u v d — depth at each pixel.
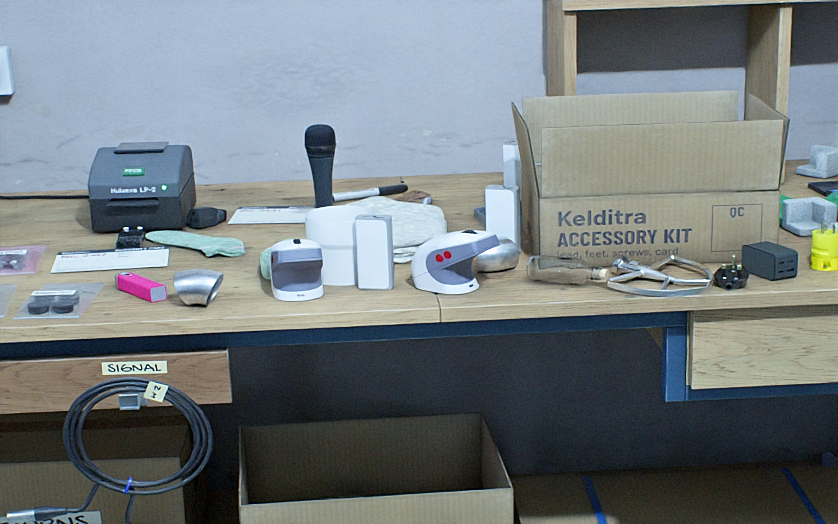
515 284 1.975
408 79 2.590
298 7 2.539
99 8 2.519
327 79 2.582
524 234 2.221
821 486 2.552
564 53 2.402
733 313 1.937
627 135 1.970
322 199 2.274
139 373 1.916
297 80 2.579
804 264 2.024
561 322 1.949
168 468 2.365
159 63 2.555
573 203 2.009
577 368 2.786
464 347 2.759
